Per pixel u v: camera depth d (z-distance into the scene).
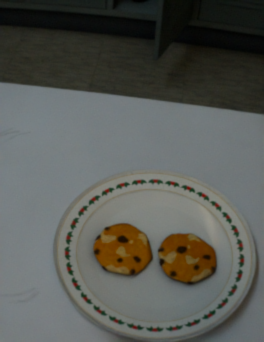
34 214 0.608
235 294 0.537
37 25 2.031
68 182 0.638
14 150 0.666
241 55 1.980
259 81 1.890
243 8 1.823
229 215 0.599
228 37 1.955
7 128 0.689
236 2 1.808
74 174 0.646
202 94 1.832
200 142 0.686
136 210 0.611
